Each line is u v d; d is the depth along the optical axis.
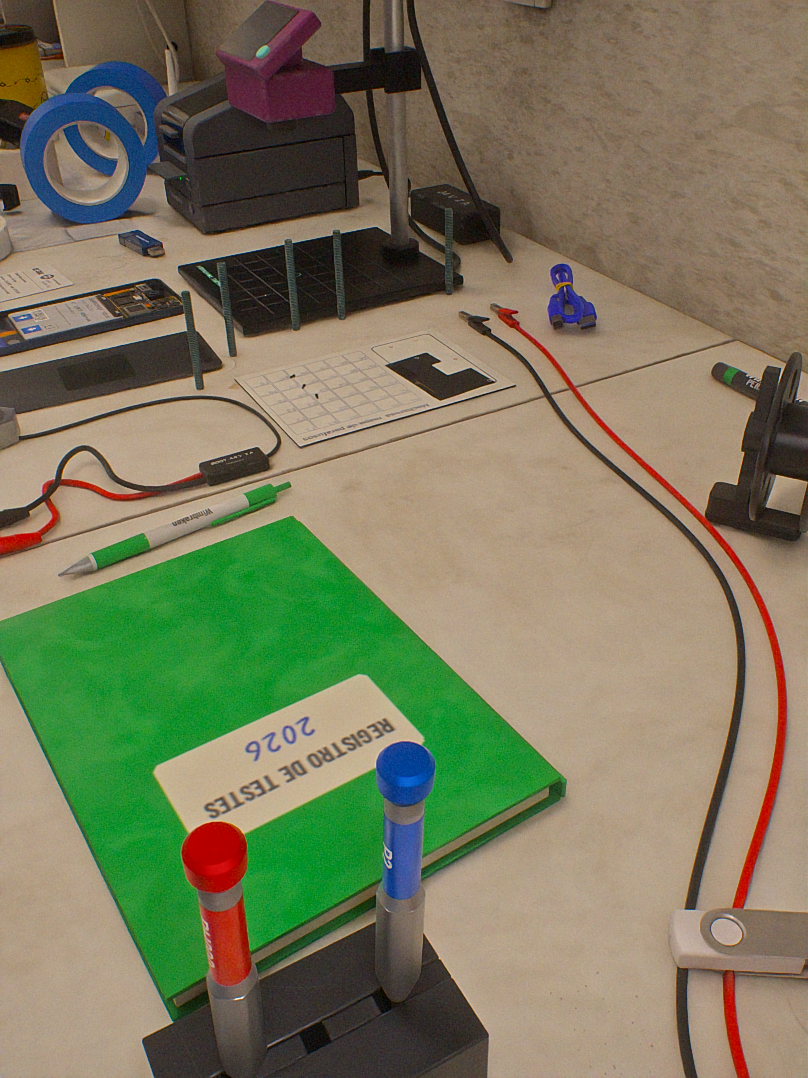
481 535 0.554
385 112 1.136
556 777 0.392
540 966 0.342
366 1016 0.272
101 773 0.399
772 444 0.500
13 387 0.717
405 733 0.413
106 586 0.500
